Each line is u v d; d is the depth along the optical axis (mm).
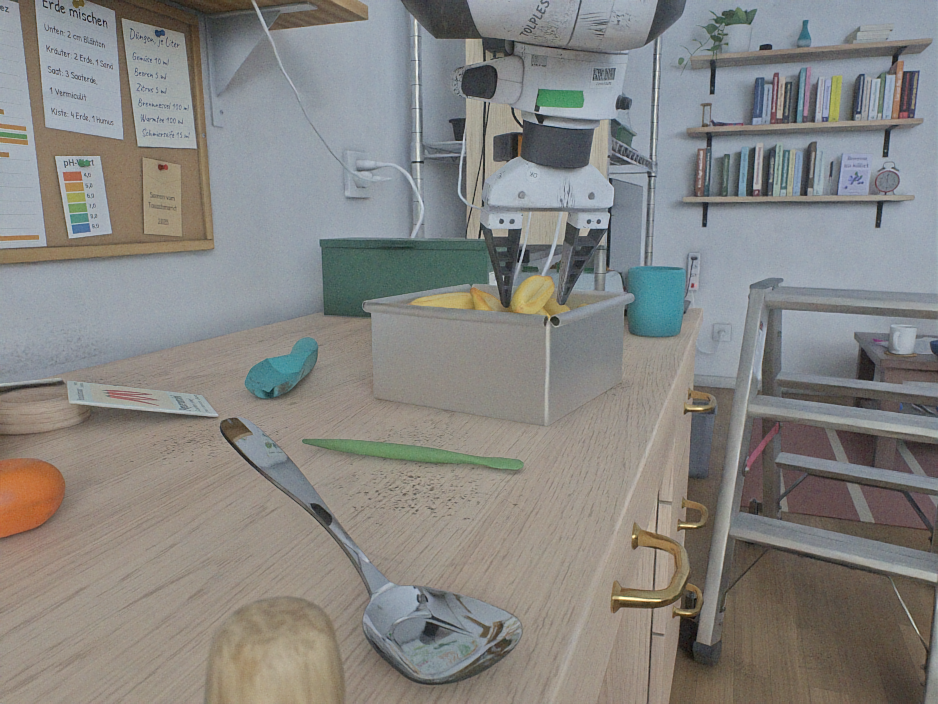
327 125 1305
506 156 617
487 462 489
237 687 148
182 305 991
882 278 3466
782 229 3581
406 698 260
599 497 443
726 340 3761
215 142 1032
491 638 291
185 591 334
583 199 587
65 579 345
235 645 151
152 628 304
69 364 828
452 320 620
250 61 1093
